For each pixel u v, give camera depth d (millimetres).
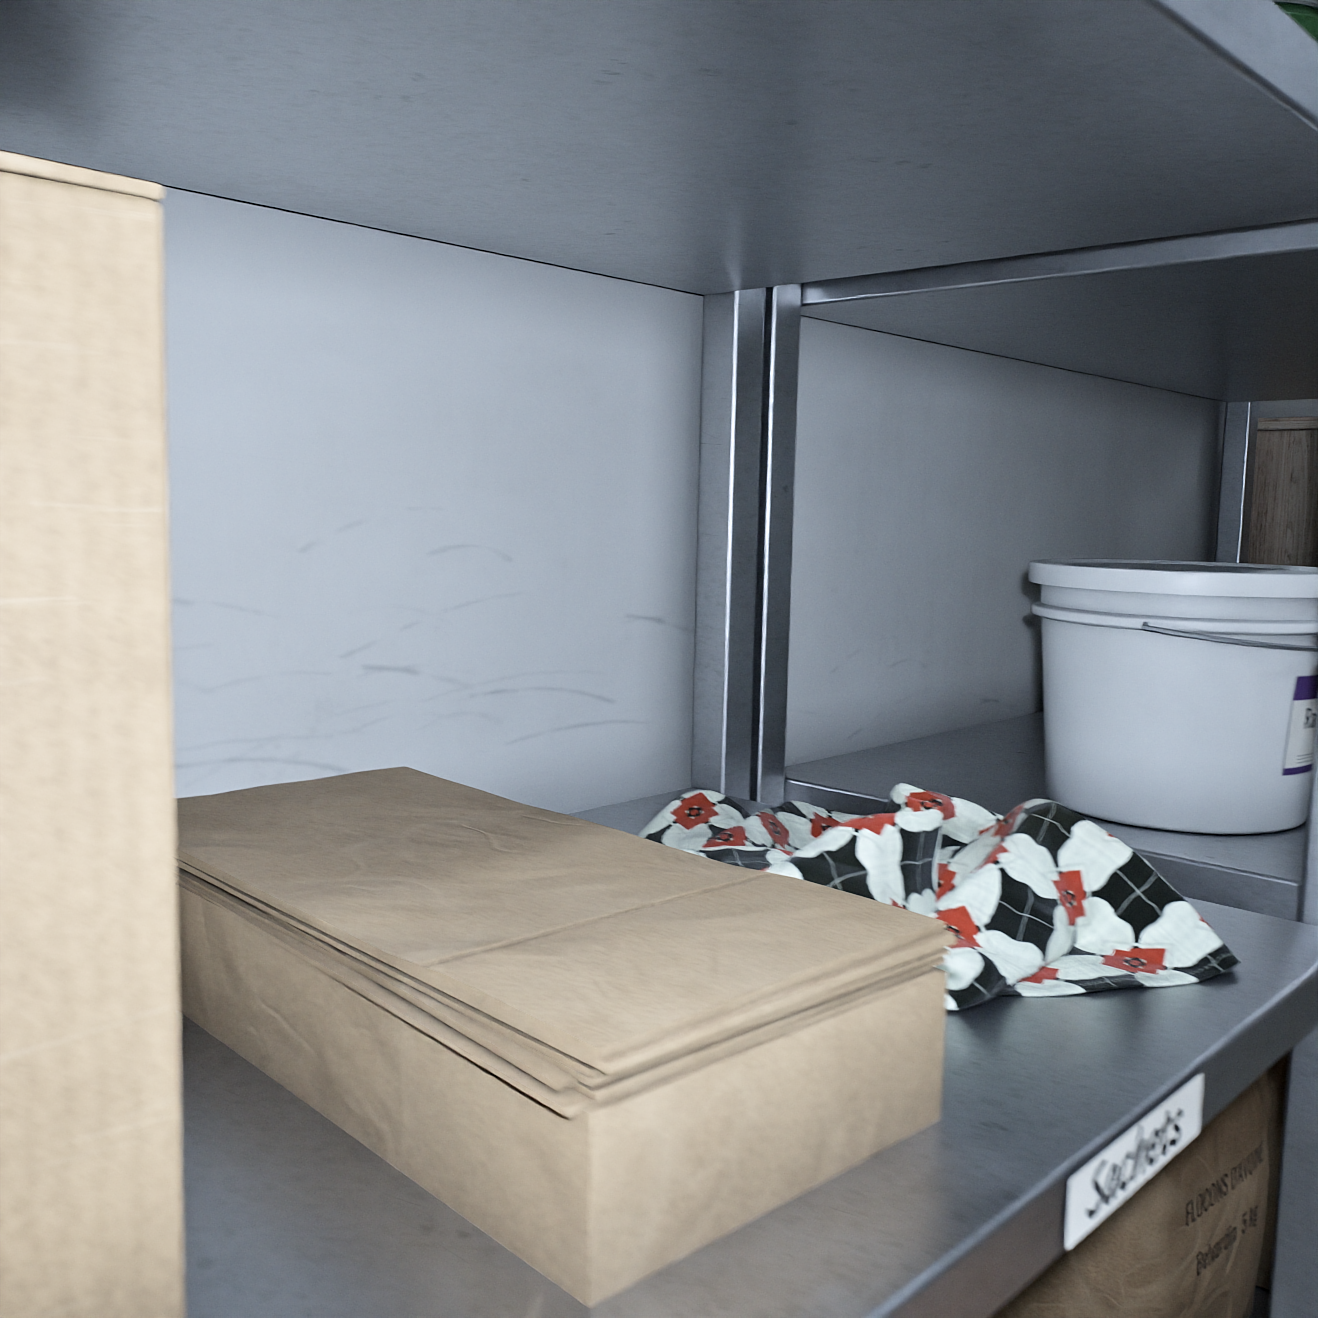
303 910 433
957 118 480
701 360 924
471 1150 361
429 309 748
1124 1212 843
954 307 923
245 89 465
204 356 651
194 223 641
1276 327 985
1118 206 611
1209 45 403
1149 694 823
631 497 885
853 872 551
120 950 281
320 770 724
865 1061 399
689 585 937
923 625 1177
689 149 530
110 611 272
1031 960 551
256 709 691
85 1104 278
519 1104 343
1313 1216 660
